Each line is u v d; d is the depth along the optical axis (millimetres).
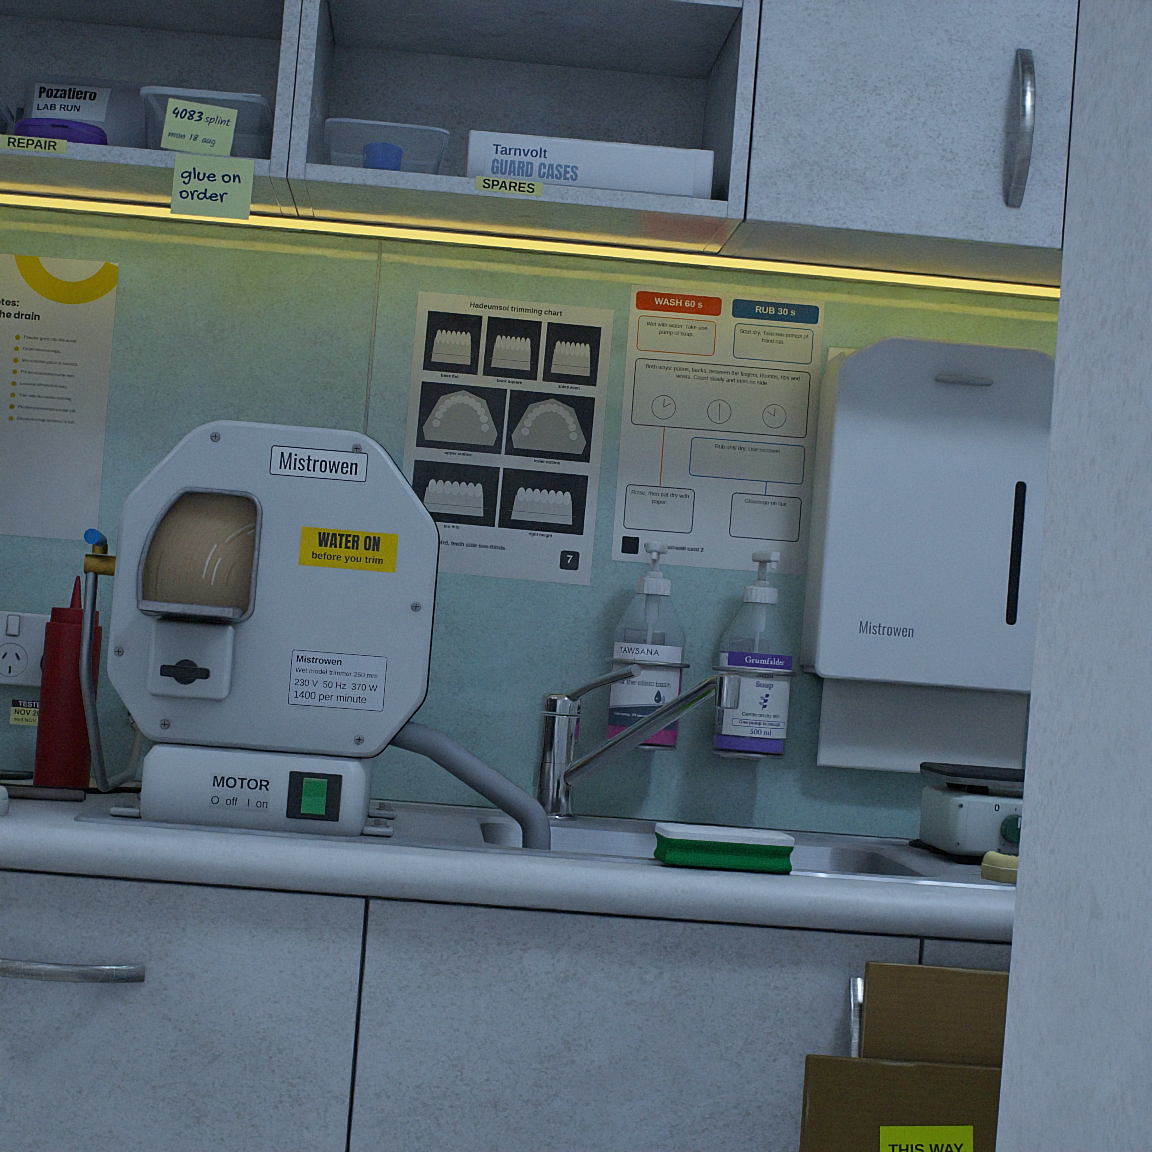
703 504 2550
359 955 1926
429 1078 1927
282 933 1922
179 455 2078
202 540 2089
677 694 2465
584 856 2003
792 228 2285
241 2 2388
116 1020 1912
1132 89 669
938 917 1936
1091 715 661
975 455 2466
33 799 2163
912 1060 1904
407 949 1928
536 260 2548
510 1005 1932
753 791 2548
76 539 2509
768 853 2004
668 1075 1939
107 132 2403
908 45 2272
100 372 2515
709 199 2272
